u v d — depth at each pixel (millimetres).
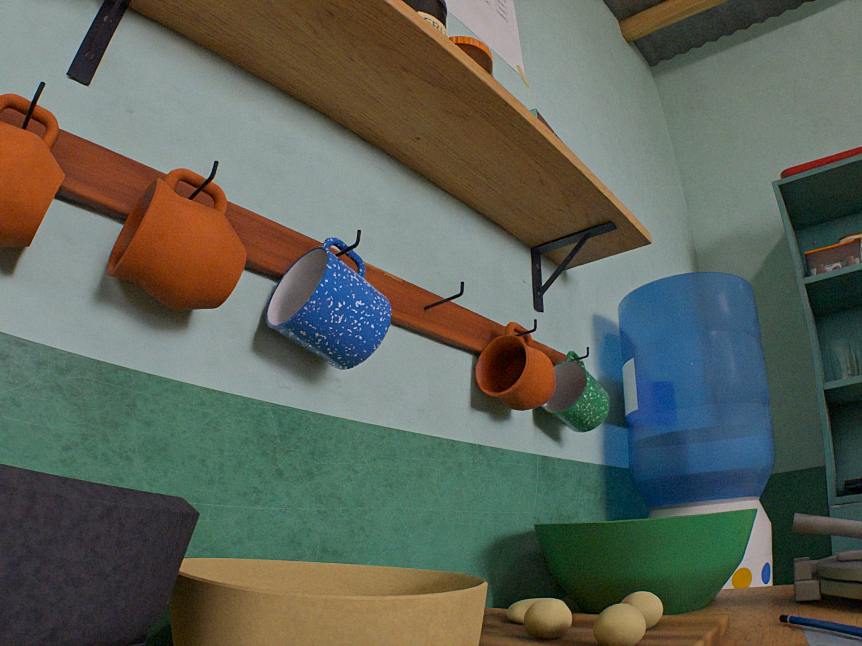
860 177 1286
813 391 1462
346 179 617
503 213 801
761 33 1829
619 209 774
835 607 414
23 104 312
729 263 1773
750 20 1847
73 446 345
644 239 851
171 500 192
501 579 662
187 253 364
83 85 398
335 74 546
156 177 425
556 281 944
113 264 381
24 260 344
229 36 488
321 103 589
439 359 668
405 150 669
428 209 718
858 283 1254
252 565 390
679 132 2029
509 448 736
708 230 1858
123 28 433
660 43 2048
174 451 405
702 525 494
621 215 788
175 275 366
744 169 1799
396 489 568
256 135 533
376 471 554
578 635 397
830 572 426
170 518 180
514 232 852
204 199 457
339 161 615
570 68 1305
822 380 1225
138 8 439
